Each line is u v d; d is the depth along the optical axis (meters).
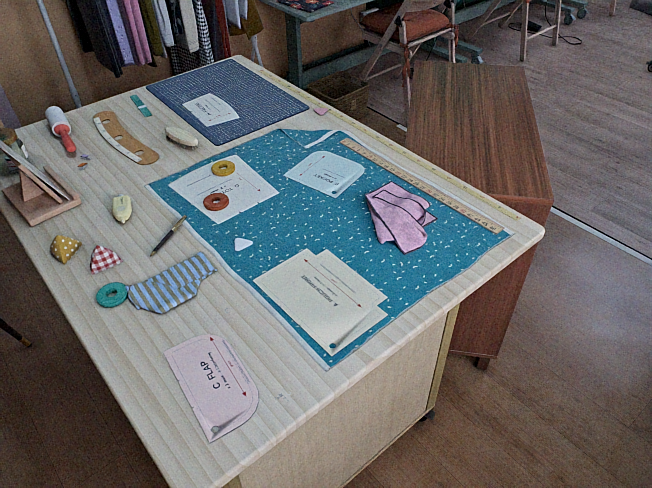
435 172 1.302
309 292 1.017
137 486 1.648
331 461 1.383
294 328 0.956
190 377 0.882
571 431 1.760
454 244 1.112
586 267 2.313
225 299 1.010
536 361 1.963
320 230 1.150
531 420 1.791
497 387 1.885
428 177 1.288
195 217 1.189
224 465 0.774
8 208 1.223
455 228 1.149
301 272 1.056
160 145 1.411
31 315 2.159
